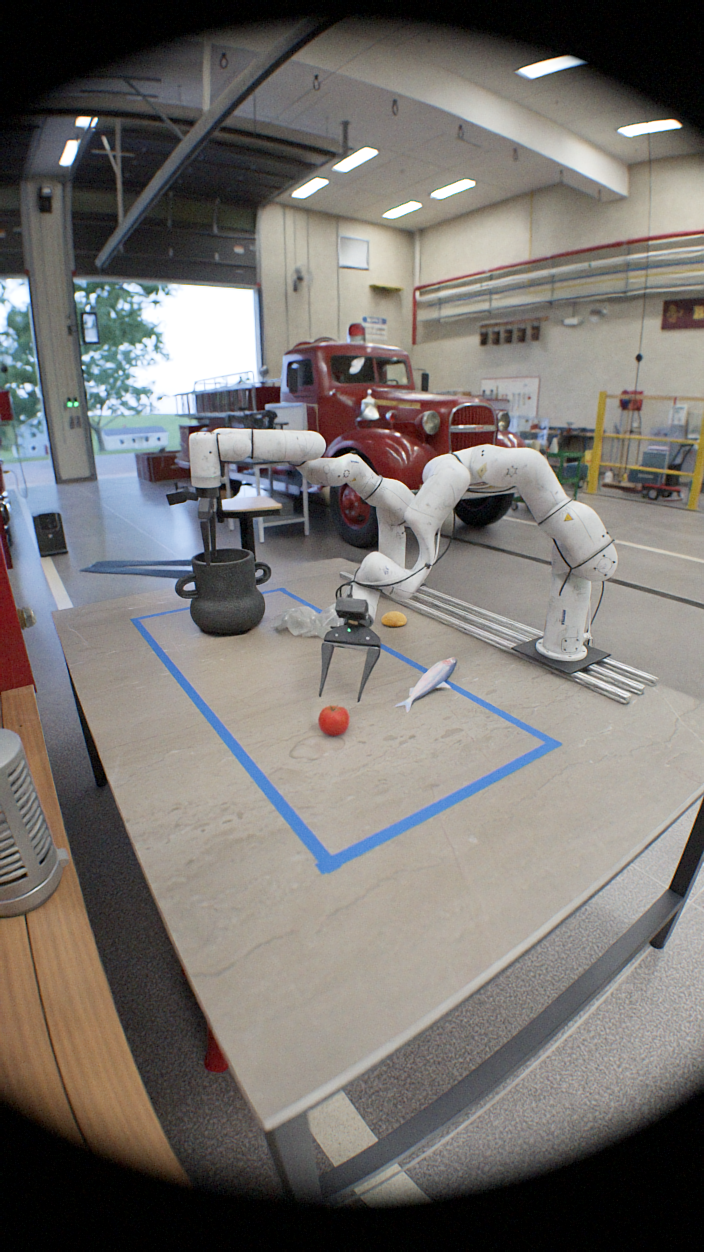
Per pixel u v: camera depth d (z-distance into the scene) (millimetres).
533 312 11580
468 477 1115
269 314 12497
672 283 8734
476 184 10562
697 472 7297
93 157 8169
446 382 14318
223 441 1303
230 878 722
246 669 1321
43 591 4183
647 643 3112
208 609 1470
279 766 959
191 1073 1032
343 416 5738
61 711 2468
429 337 14441
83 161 8214
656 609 3644
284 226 11924
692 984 1172
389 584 1155
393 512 1667
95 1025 695
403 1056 1075
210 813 845
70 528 6539
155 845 778
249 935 636
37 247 9393
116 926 1392
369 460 4949
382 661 1354
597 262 9880
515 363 12340
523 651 1341
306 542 5621
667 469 7899
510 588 4106
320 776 931
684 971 1210
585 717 1094
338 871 734
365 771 943
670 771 915
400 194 11265
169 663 1357
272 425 5545
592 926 1371
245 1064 487
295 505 7826
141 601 1807
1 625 1584
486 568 4627
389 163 9639
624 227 9342
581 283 10359
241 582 1476
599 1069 1007
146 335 28929
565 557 1210
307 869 738
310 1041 512
